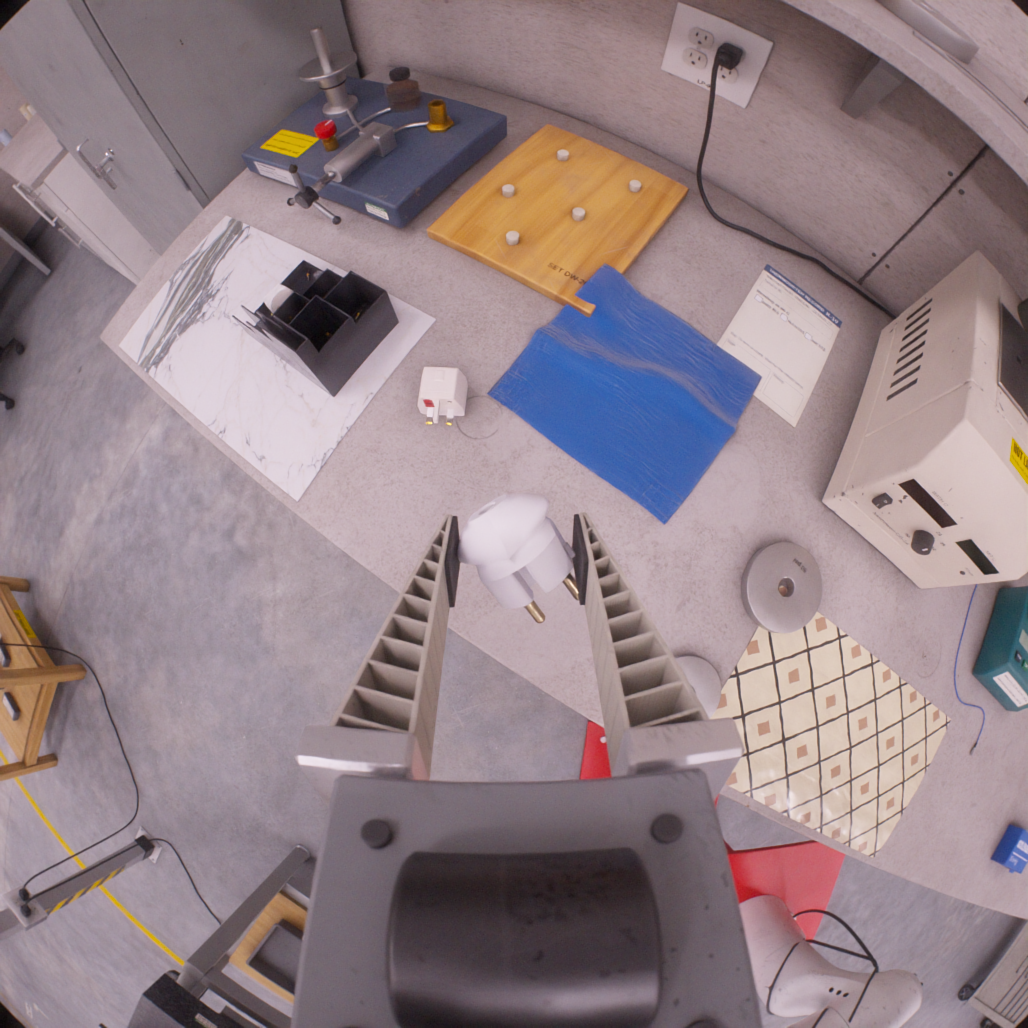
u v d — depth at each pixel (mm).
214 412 552
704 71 453
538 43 537
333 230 601
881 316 595
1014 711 469
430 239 597
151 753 1293
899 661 511
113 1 195
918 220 448
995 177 287
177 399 555
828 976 352
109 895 1148
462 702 1360
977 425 302
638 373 544
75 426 1489
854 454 500
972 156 293
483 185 594
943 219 408
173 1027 367
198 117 518
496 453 548
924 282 521
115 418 1493
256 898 908
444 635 169
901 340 493
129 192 807
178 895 1189
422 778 111
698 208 616
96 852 1188
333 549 1426
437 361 566
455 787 89
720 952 56
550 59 562
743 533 537
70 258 1654
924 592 526
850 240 565
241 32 436
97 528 1422
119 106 396
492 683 1370
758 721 500
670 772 91
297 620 1389
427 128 565
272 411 552
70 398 1511
